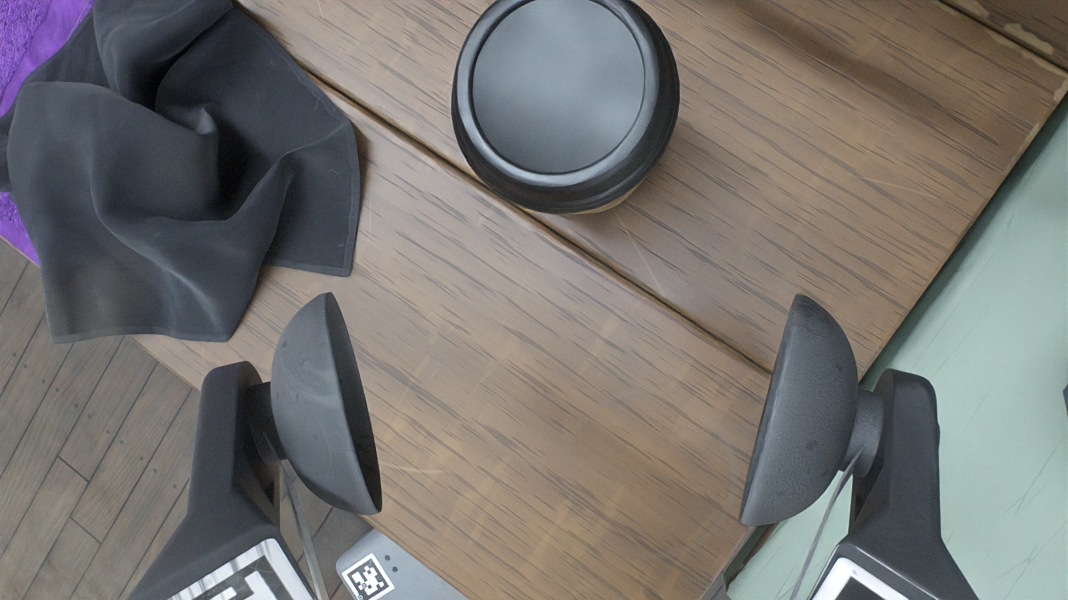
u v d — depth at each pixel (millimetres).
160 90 287
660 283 275
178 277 303
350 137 287
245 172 305
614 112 173
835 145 262
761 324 268
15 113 293
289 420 99
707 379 272
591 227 280
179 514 1178
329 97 300
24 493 1238
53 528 1227
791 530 286
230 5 280
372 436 133
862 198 260
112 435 1201
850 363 99
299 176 297
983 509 272
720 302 270
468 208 289
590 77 173
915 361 276
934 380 274
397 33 294
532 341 285
